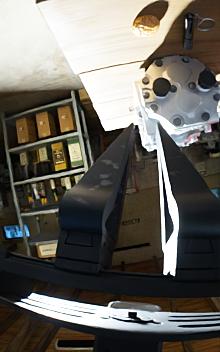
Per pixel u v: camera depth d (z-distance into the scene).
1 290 0.078
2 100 1.953
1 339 2.188
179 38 0.269
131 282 0.073
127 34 0.248
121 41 0.264
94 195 0.087
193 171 0.096
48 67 1.577
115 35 0.246
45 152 2.406
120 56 0.307
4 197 5.473
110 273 0.079
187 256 0.074
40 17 0.963
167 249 0.101
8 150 2.251
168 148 0.109
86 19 0.203
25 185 2.457
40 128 2.336
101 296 3.706
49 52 1.361
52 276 0.078
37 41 1.189
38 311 0.064
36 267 0.080
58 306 0.088
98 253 0.080
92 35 0.238
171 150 0.108
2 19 0.875
